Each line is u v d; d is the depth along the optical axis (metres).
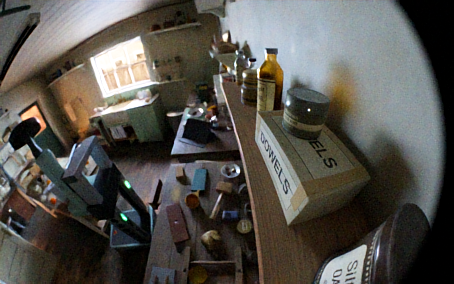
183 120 1.789
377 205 0.089
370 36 0.059
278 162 0.189
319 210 0.129
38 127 0.489
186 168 1.160
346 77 0.147
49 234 1.436
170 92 3.013
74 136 3.977
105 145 3.469
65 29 1.091
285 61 0.359
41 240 1.298
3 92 1.169
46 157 0.505
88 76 2.747
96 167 1.517
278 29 0.329
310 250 0.116
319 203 0.116
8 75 0.878
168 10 1.908
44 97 2.673
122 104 3.083
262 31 0.452
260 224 0.166
